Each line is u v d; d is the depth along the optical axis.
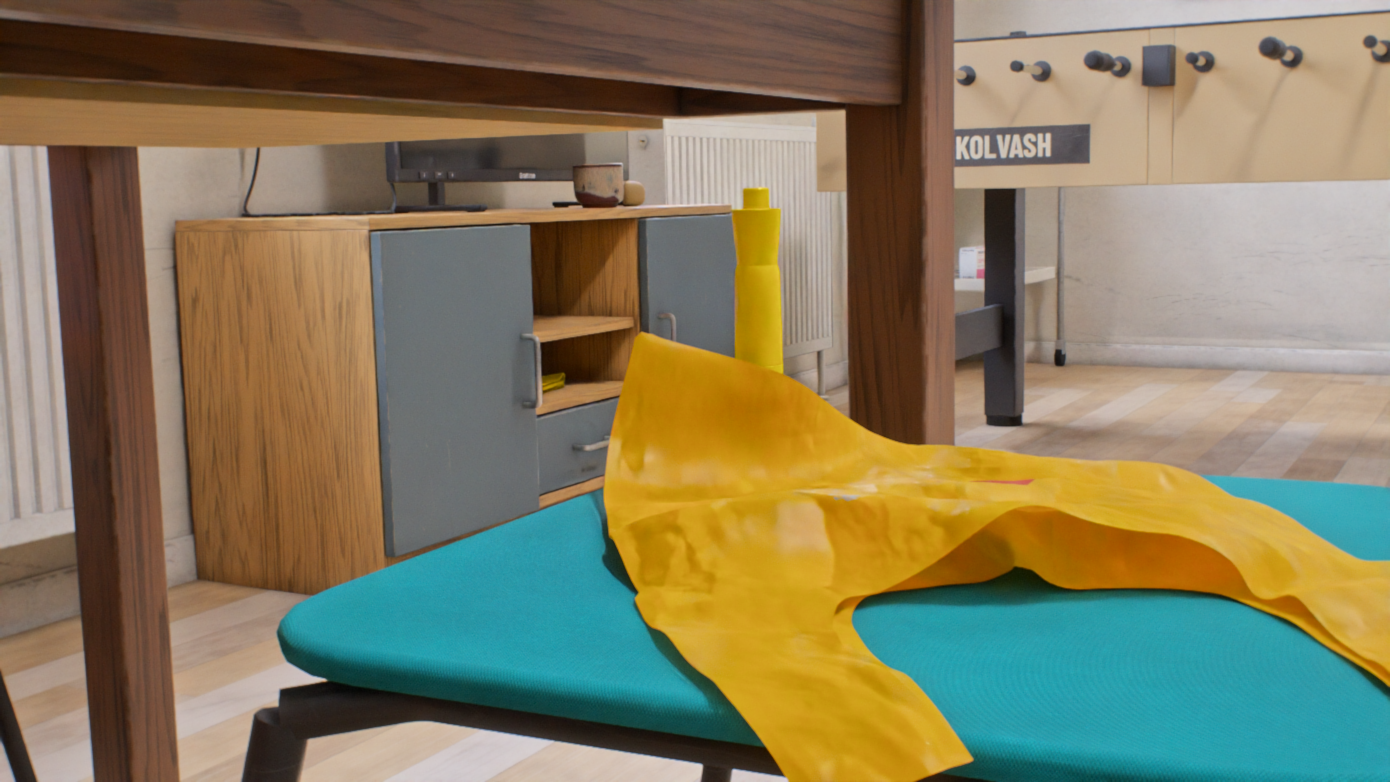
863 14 0.884
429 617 0.497
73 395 1.340
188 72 0.667
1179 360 4.862
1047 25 4.947
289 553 2.304
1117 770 0.363
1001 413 3.752
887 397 0.972
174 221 2.355
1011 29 5.004
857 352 0.978
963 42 3.007
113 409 1.328
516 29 0.589
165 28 0.446
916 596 0.509
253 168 2.494
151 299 2.322
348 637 0.476
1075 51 2.904
